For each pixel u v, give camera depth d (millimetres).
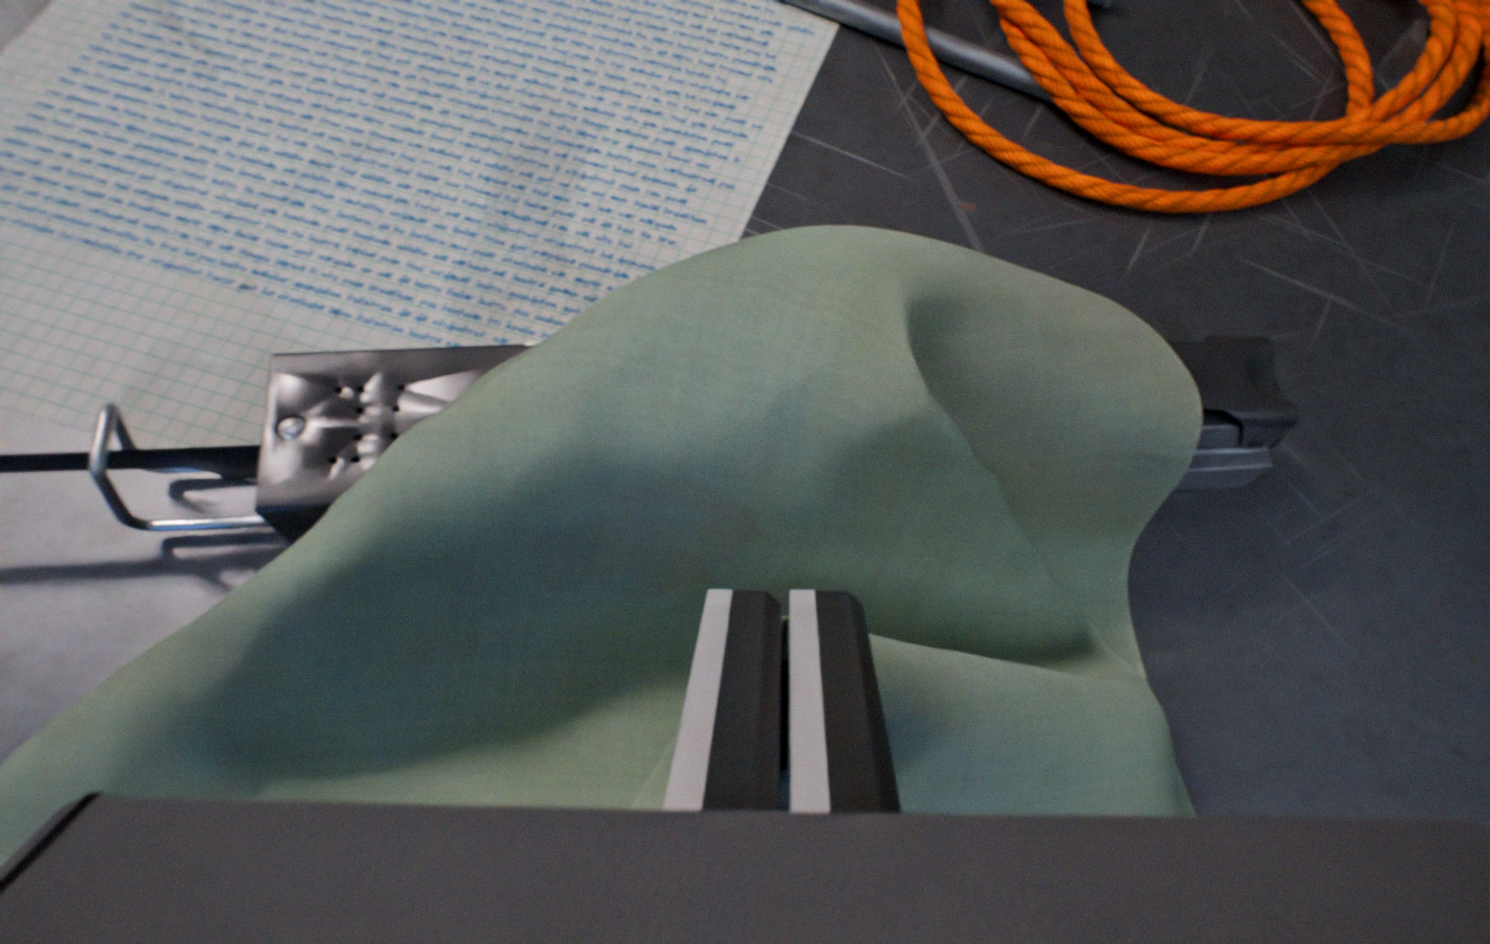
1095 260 265
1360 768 210
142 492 222
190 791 187
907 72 291
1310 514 236
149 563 215
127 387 232
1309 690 217
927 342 172
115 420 194
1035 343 181
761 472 180
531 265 253
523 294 250
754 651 109
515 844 61
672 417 175
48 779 184
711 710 96
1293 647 221
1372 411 249
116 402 230
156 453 195
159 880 59
